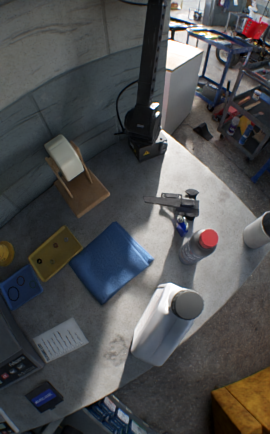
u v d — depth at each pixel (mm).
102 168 606
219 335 1181
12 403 335
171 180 587
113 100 484
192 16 4069
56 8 187
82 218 549
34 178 512
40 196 577
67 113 422
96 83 401
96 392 376
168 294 281
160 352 244
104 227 538
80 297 472
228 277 483
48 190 584
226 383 1029
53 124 420
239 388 857
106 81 414
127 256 503
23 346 379
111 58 361
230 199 563
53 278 489
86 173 509
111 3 229
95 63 350
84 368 402
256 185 1603
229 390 879
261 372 939
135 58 398
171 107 1408
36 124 384
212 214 547
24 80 278
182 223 491
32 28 197
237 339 1158
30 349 394
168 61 1079
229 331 1186
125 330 442
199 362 1115
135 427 786
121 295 474
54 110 389
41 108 360
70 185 562
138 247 511
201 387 1035
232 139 1597
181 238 524
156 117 433
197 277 486
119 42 332
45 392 355
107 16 255
